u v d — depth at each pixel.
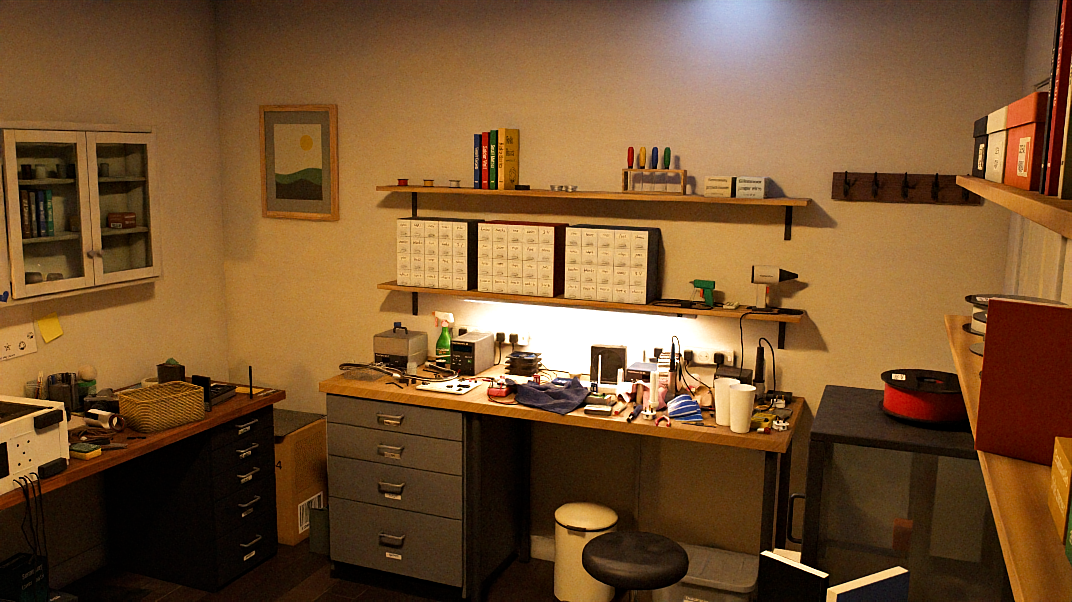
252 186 4.294
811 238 3.379
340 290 4.192
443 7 3.798
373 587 3.701
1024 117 1.159
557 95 3.668
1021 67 3.042
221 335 4.442
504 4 3.696
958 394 1.795
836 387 2.123
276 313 4.347
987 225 3.151
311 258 4.227
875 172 3.181
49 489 2.787
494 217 3.849
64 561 3.654
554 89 3.669
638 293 3.472
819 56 3.277
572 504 3.615
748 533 3.632
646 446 3.741
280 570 3.835
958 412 1.803
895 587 1.647
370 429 3.532
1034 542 0.849
